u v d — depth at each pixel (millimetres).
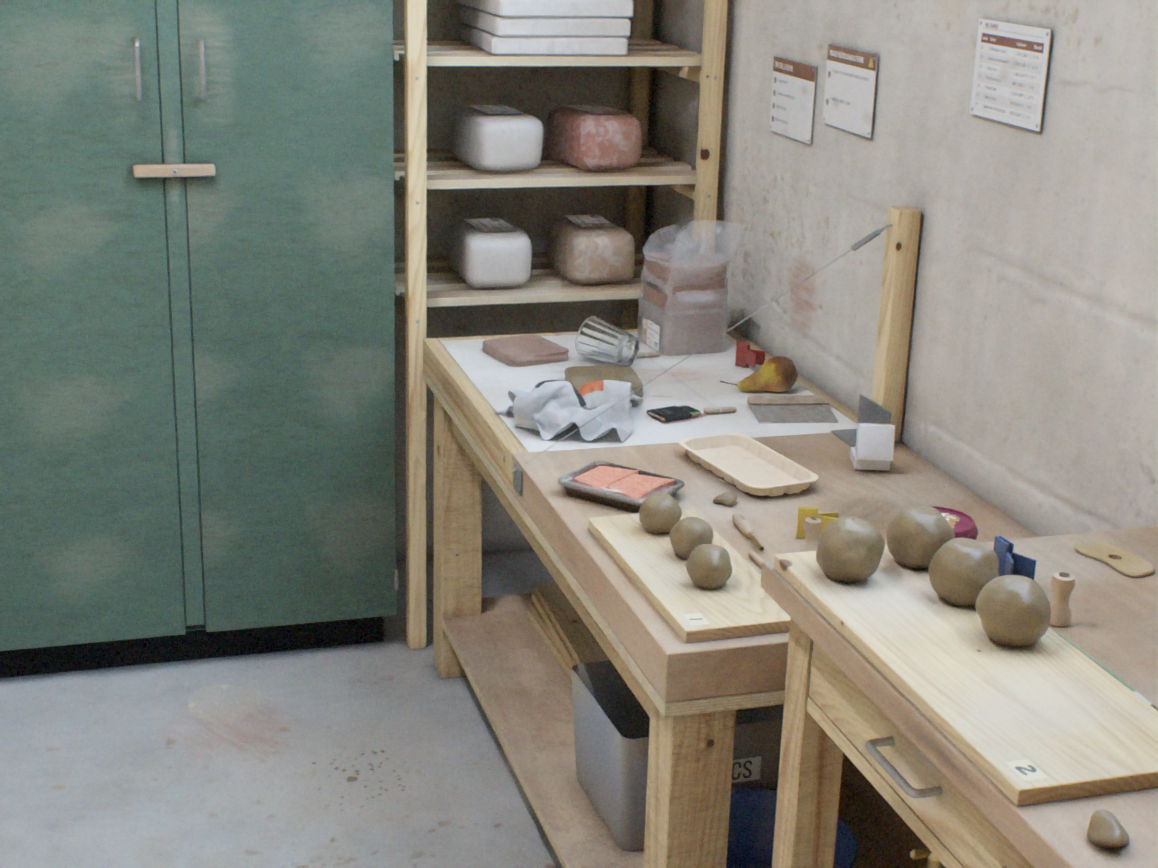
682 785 2236
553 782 3029
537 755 3122
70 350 3447
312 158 3465
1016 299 2610
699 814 2258
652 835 2315
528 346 3468
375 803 3231
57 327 3426
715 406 3178
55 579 3588
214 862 3022
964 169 2736
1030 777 1548
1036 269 2548
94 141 3334
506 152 3667
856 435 3019
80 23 3259
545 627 3590
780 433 3031
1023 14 2540
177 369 3522
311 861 3034
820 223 3286
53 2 3234
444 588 3673
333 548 3745
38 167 3319
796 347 3434
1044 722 1653
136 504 3587
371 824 3159
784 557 2044
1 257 3352
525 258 3760
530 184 3666
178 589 3673
